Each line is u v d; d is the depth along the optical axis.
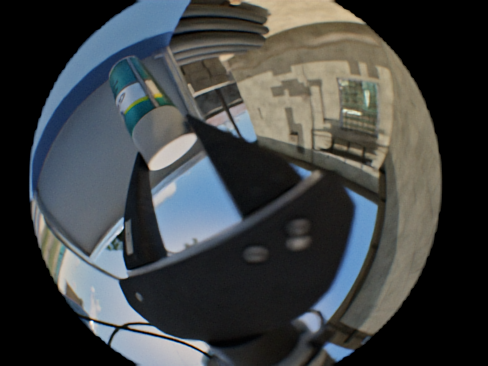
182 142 0.108
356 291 0.449
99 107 0.225
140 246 0.057
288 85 1.852
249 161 0.062
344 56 0.623
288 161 0.058
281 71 1.697
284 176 0.054
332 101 1.425
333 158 2.168
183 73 1.434
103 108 0.241
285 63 1.495
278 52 1.371
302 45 0.966
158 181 0.511
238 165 0.063
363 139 1.336
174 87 0.402
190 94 0.429
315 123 2.025
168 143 0.089
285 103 2.234
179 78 0.373
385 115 0.699
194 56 0.761
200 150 0.585
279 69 1.687
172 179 0.524
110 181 0.367
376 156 1.237
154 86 0.087
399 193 0.467
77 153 0.212
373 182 1.512
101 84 0.176
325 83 1.280
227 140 0.072
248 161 0.062
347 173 2.040
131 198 0.076
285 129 2.756
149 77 0.084
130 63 0.066
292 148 2.992
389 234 0.452
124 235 0.063
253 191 0.054
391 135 0.755
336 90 1.217
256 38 0.690
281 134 2.965
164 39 0.192
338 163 2.123
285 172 0.055
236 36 0.595
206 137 0.078
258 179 0.057
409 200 0.261
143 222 0.068
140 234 0.061
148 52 0.220
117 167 0.375
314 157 2.600
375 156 1.258
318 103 1.675
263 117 3.011
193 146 0.570
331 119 1.681
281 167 0.056
